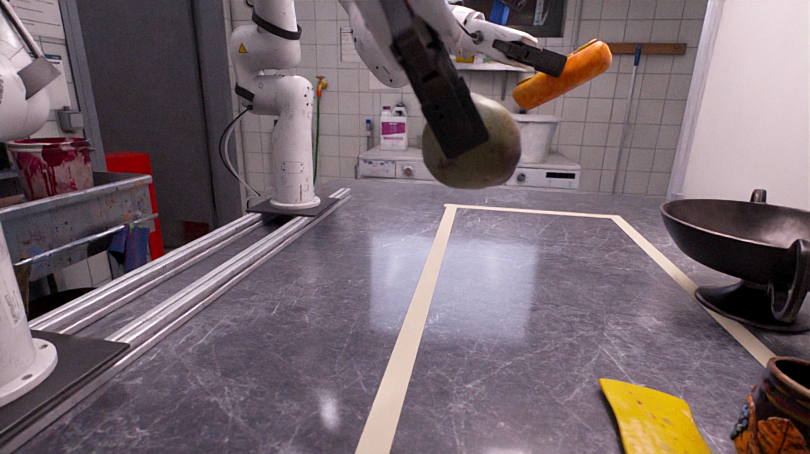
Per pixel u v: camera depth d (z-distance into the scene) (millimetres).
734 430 365
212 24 2705
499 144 283
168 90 2857
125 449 373
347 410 425
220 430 396
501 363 507
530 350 535
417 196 1347
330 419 413
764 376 351
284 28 894
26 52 402
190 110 2866
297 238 927
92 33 2849
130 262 1381
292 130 979
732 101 1125
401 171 2373
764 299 628
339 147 2989
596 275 771
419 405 435
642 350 541
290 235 901
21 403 374
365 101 2865
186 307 577
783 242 702
